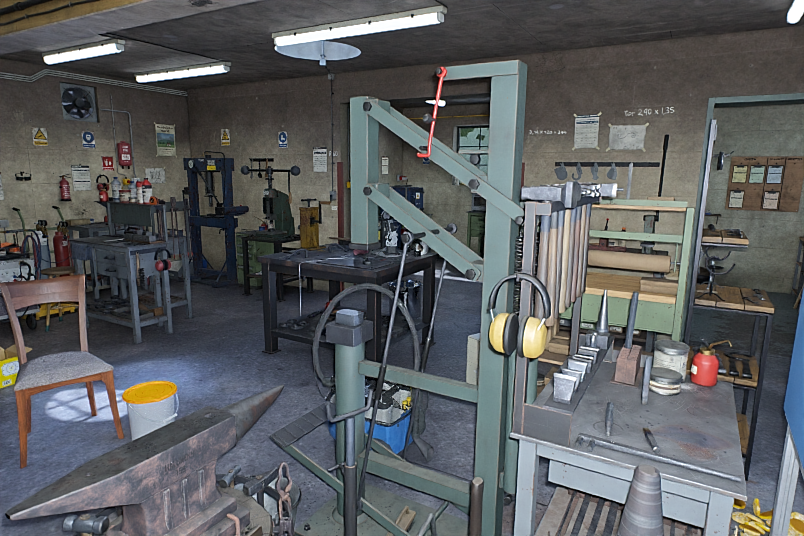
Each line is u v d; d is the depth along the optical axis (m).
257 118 6.700
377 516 1.993
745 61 4.053
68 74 5.935
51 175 5.892
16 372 3.653
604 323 1.781
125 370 3.917
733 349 4.567
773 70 3.975
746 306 2.501
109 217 5.044
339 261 3.961
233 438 1.563
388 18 3.697
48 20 2.963
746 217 6.872
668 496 1.283
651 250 4.239
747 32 4.018
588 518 1.688
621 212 4.680
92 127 6.227
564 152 4.846
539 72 4.845
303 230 4.573
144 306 4.894
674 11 3.556
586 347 1.603
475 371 3.662
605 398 1.554
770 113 6.569
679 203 2.553
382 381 1.859
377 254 4.270
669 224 4.500
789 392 1.594
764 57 3.990
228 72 6.005
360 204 1.958
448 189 8.978
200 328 4.972
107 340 4.592
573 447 1.274
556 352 3.134
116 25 2.945
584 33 4.143
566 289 1.523
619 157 4.616
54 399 3.412
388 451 2.332
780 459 2.801
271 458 2.747
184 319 5.263
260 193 6.883
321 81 6.104
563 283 1.512
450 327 5.107
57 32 3.119
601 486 1.364
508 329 1.218
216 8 2.610
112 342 4.541
